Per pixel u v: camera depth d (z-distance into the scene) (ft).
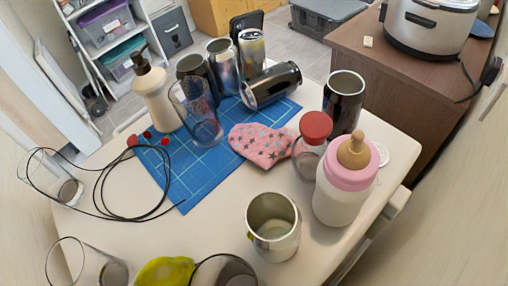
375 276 1.215
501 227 0.362
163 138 1.515
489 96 1.071
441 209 0.918
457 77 1.733
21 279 0.875
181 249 1.142
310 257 1.052
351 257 3.403
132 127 1.709
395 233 1.695
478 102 1.564
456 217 0.671
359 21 2.380
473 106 1.729
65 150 5.548
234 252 1.110
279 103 1.645
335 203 0.881
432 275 0.540
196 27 8.204
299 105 1.612
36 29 4.809
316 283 0.984
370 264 1.706
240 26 1.538
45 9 4.725
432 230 0.842
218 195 1.304
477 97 1.751
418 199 1.765
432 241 0.748
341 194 0.837
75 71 6.185
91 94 6.674
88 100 6.701
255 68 1.639
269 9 8.389
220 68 1.523
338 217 0.987
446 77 1.746
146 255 1.135
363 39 2.164
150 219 1.249
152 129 1.652
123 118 5.934
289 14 8.117
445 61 1.868
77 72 6.245
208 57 1.498
